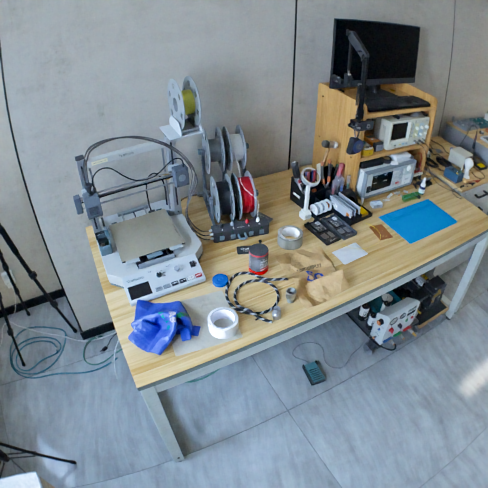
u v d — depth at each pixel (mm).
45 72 1265
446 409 1791
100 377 1970
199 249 1530
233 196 1610
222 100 1737
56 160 1515
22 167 1445
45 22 1127
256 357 2104
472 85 2507
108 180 1698
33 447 1573
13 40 1094
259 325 1327
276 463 1636
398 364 2043
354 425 1776
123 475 1546
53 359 2032
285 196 1925
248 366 2059
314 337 2205
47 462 1522
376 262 1565
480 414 1727
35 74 1245
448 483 1440
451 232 1722
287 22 1628
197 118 1417
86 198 1353
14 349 2043
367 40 1655
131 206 1836
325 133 1934
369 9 1753
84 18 1209
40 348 2082
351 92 1890
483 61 2409
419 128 1849
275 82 1804
